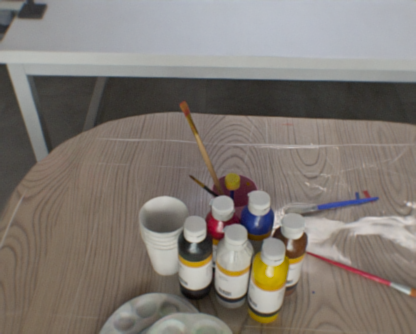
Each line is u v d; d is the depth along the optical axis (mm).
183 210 801
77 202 962
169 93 2454
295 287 822
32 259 870
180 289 823
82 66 1193
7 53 1158
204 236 729
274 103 2413
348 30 1244
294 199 976
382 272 863
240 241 703
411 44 1203
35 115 1299
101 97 2067
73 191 982
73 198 969
